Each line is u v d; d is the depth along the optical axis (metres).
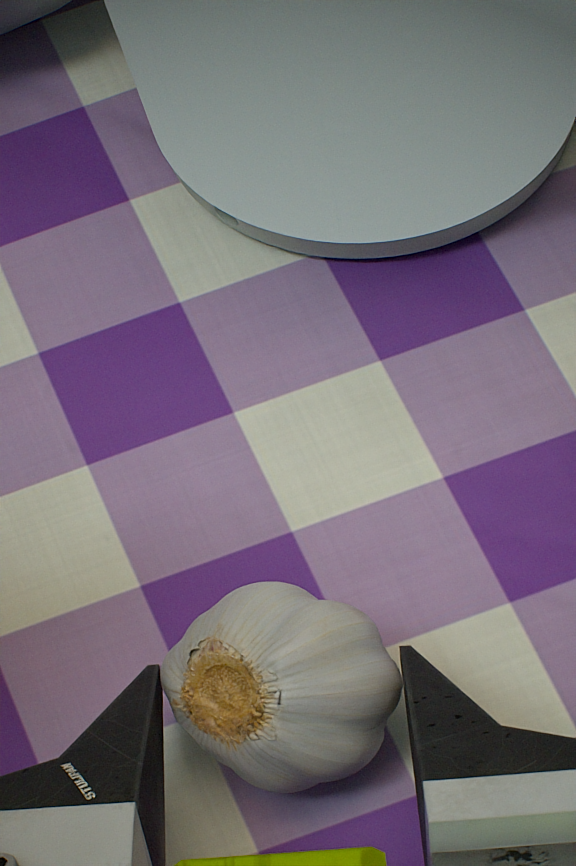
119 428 0.396
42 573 0.386
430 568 0.375
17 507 0.392
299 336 0.399
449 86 0.329
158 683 0.346
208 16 0.306
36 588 0.385
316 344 0.398
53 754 0.370
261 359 0.398
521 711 0.361
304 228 0.387
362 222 0.380
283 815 0.360
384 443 0.387
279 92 0.327
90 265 0.413
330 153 0.349
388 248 0.396
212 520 0.385
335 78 0.320
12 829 0.290
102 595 0.382
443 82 0.327
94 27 0.440
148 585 0.382
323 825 0.358
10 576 0.386
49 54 0.438
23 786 0.303
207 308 0.405
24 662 0.379
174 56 0.330
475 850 0.289
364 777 0.360
